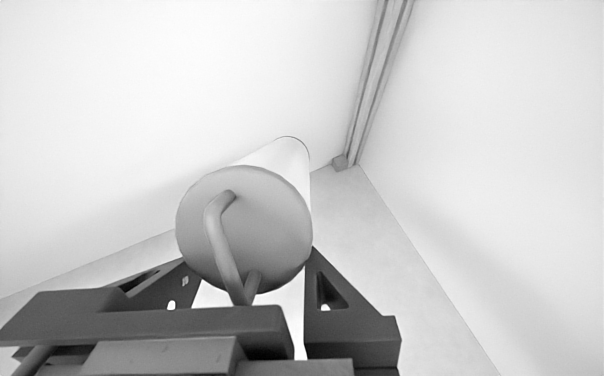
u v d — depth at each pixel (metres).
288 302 0.615
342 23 0.398
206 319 0.066
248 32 0.348
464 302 0.552
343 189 0.753
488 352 0.541
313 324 0.085
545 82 0.265
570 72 0.244
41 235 0.512
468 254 0.480
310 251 0.111
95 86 0.323
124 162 0.445
